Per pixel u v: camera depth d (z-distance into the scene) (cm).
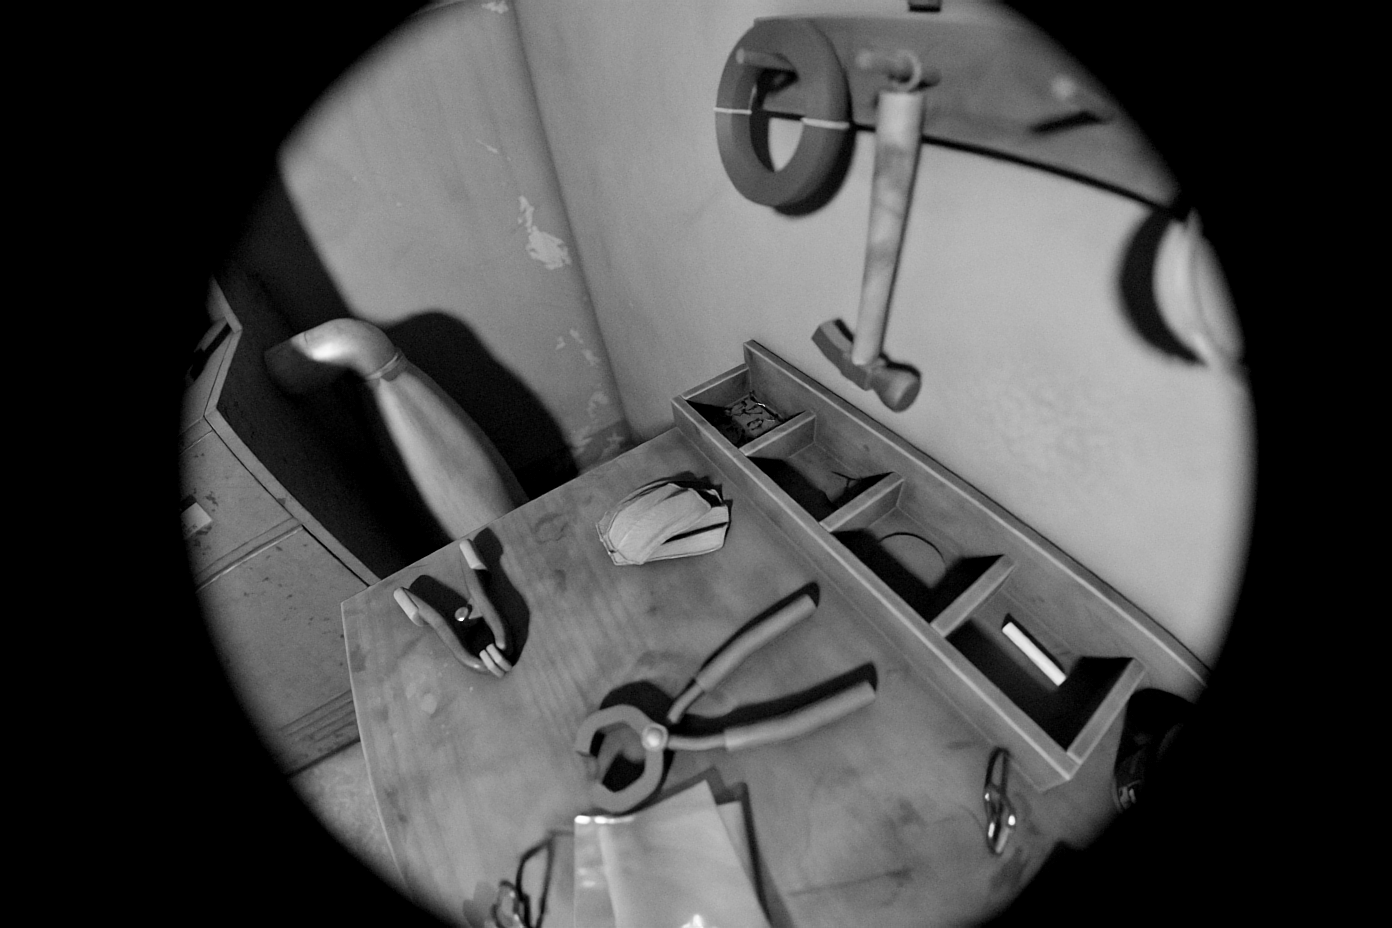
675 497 47.0
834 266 42.5
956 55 22.7
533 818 31.7
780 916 26.5
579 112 70.1
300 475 58.7
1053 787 29.6
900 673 37.1
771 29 27.6
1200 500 24.5
